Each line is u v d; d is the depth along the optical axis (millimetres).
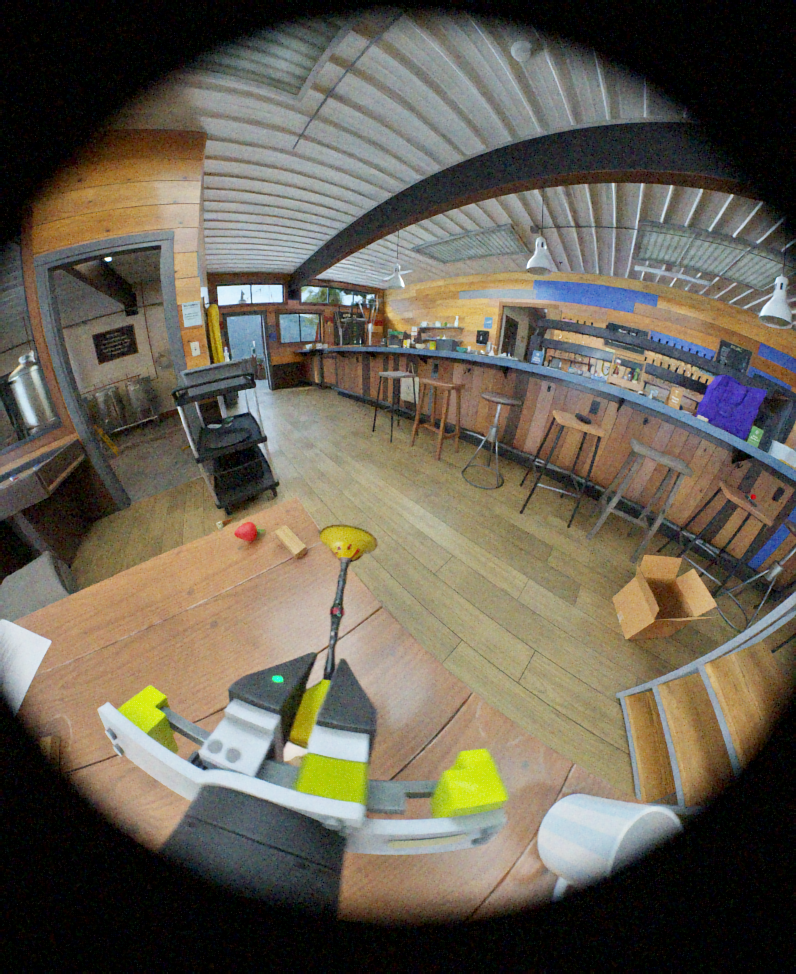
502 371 1874
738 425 516
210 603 228
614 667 531
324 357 4691
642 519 1083
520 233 2005
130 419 2968
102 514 999
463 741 125
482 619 862
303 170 1071
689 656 395
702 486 859
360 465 2046
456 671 665
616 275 2103
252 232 2022
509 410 2096
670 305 1651
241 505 1449
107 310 1749
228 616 220
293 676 78
